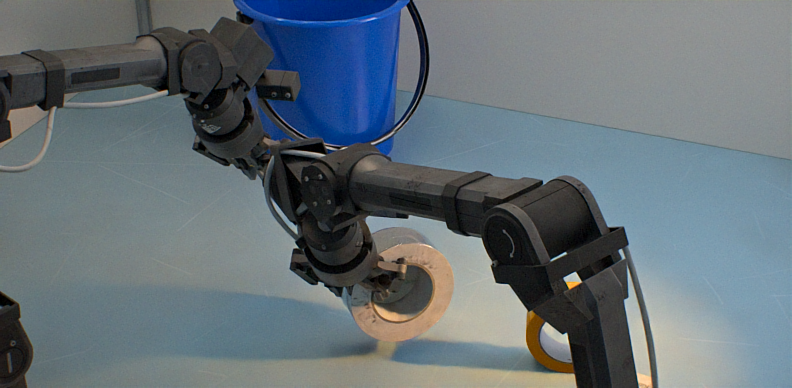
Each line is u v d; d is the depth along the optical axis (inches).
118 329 62.62
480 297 64.93
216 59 53.93
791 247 68.92
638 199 73.42
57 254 68.54
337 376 59.39
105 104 50.24
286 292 65.37
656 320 63.14
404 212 45.00
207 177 75.82
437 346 61.37
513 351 61.01
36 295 65.18
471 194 41.58
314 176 47.94
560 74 80.76
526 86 82.16
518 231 38.90
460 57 82.99
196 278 66.50
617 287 39.37
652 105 79.32
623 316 39.66
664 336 61.99
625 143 79.40
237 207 72.78
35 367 60.00
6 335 49.70
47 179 75.68
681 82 77.77
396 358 60.56
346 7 79.49
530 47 80.63
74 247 69.14
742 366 59.91
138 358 60.60
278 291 65.45
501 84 82.81
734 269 67.07
